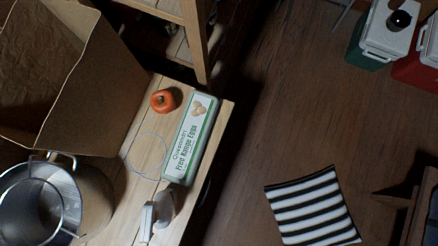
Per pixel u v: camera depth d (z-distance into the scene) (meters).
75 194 0.828
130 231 0.814
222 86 1.732
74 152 0.604
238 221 1.658
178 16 0.658
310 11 1.945
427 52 1.504
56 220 0.812
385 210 1.681
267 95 1.817
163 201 0.692
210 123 0.820
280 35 1.905
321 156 1.742
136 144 0.865
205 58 0.790
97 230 0.752
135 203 0.830
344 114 1.799
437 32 1.487
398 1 1.508
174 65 1.183
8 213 0.700
